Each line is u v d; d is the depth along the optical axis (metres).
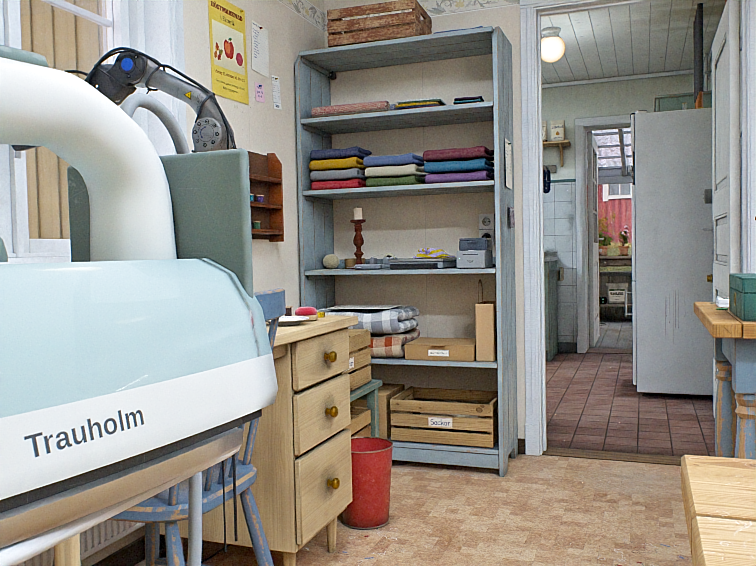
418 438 3.102
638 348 4.468
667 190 4.372
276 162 2.990
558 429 3.724
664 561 2.142
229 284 0.309
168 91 1.487
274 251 3.064
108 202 0.303
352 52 3.178
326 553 2.252
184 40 2.473
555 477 2.947
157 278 0.271
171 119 0.339
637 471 3.002
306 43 3.372
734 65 3.054
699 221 4.317
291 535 1.945
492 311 2.995
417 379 3.467
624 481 2.878
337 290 3.596
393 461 3.222
